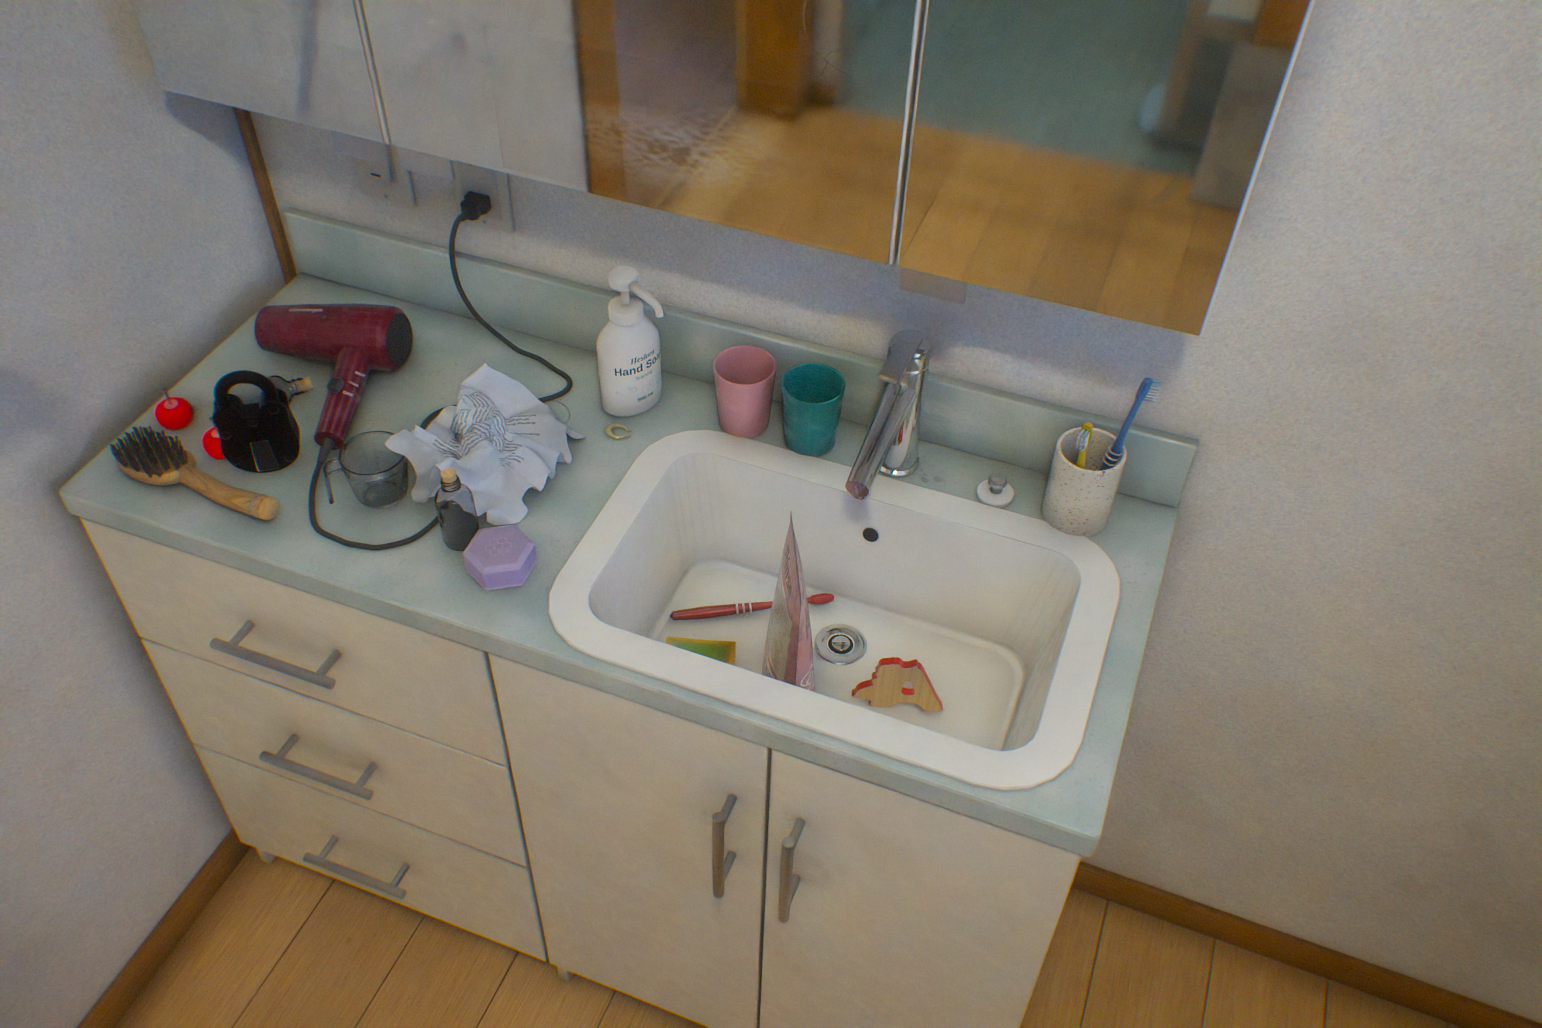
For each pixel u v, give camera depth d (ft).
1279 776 5.697
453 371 5.380
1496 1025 6.232
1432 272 3.978
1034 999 6.397
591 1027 6.278
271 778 5.951
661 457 5.018
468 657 4.612
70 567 5.191
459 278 5.480
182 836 6.377
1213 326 4.365
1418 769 5.362
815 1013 5.466
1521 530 4.453
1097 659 4.363
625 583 4.783
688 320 5.155
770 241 4.809
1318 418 4.451
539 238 5.226
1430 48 3.577
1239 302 4.273
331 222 5.569
